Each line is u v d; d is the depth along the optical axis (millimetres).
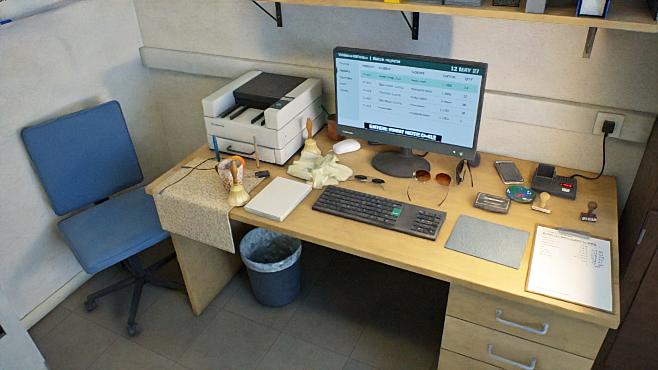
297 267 2181
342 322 2143
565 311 1221
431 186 1712
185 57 2322
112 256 1905
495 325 1387
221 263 2296
